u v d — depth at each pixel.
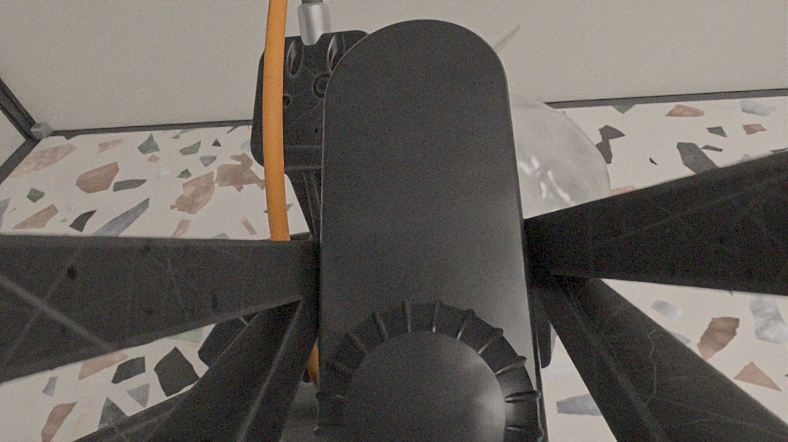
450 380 0.077
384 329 0.081
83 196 0.665
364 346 0.081
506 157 0.092
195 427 0.067
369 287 0.089
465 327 0.079
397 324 0.081
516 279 0.085
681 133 0.549
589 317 0.075
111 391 0.461
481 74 0.099
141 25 0.637
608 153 0.548
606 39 0.559
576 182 0.378
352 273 0.090
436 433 0.075
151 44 0.654
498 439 0.073
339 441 0.077
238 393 0.071
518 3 0.546
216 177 0.642
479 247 0.088
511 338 0.082
